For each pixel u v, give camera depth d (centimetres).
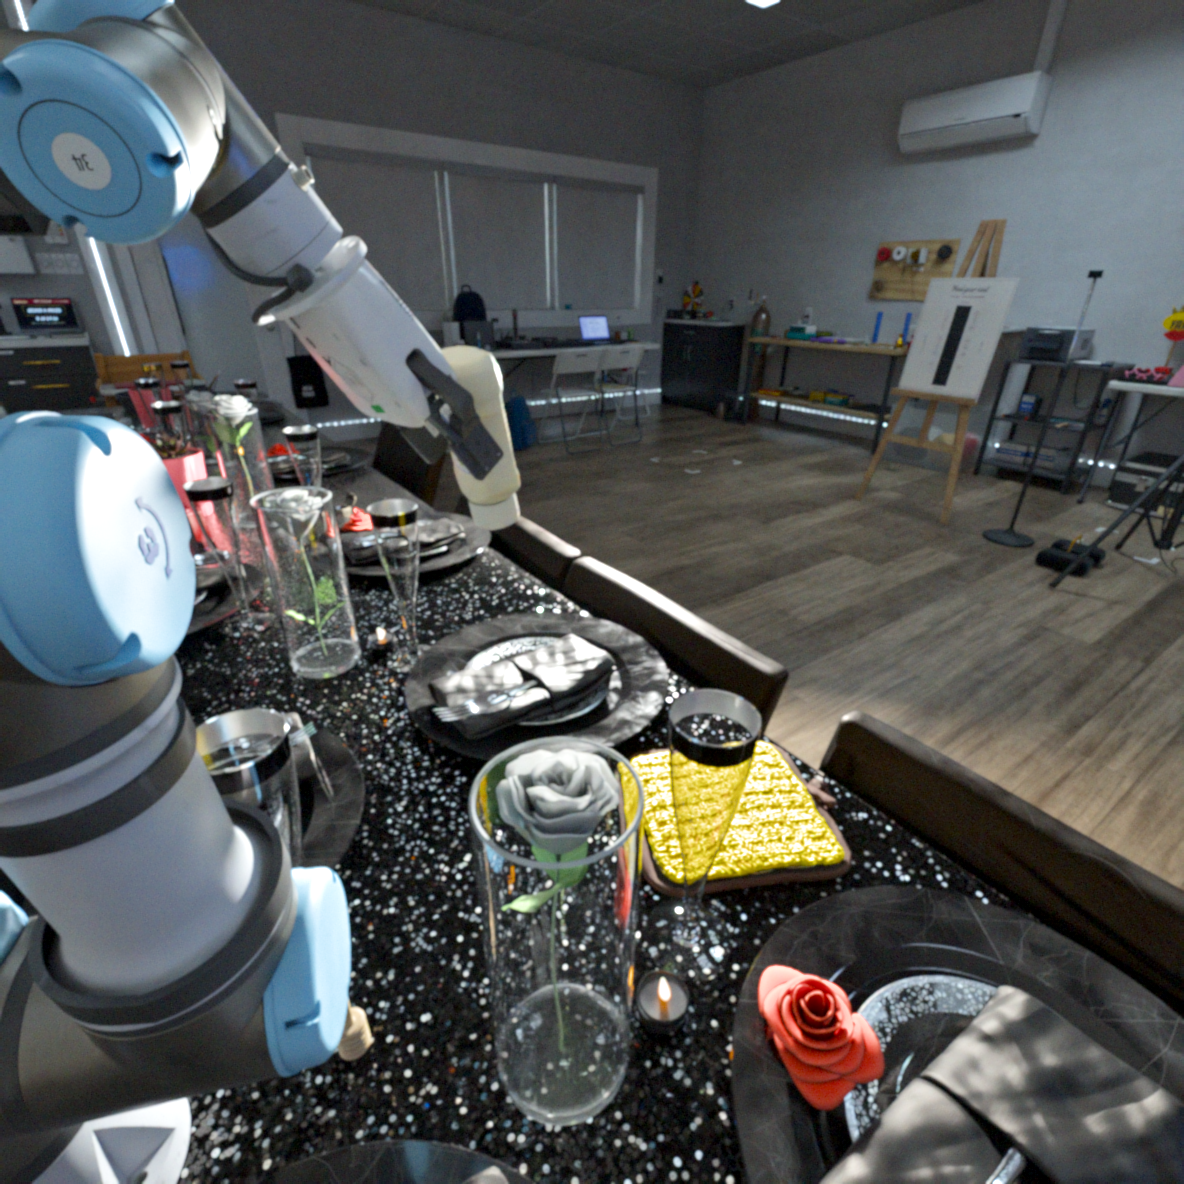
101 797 19.4
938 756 62.3
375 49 443.5
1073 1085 36.8
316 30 420.9
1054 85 396.5
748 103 571.3
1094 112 384.7
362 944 48.4
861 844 57.6
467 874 54.3
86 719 17.7
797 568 298.1
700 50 506.4
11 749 16.7
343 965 33.4
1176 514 268.0
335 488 155.9
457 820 59.7
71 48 22.4
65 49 22.2
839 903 49.8
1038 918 53.9
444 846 57.0
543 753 33.4
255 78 412.1
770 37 478.5
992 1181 32.4
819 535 338.3
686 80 580.2
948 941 47.6
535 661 78.4
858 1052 38.7
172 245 420.8
